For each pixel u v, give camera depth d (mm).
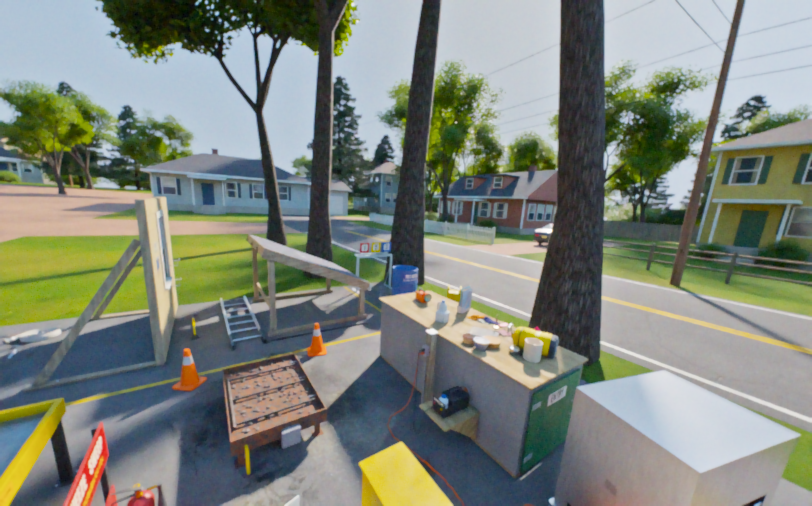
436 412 2788
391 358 4184
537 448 2628
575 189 4332
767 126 38296
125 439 2734
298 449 2726
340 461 2624
